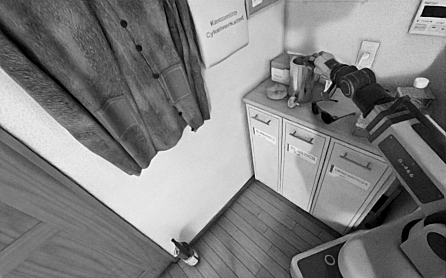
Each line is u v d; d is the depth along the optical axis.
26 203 0.610
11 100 0.484
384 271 0.455
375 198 0.902
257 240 1.380
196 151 1.052
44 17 0.429
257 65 1.118
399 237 0.495
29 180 0.591
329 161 0.940
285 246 1.321
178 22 0.623
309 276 0.978
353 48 0.970
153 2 0.550
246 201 1.600
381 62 0.924
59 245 0.746
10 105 0.487
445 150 0.403
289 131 1.013
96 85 0.559
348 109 0.903
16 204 0.593
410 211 0.871
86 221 0.780
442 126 0.909
